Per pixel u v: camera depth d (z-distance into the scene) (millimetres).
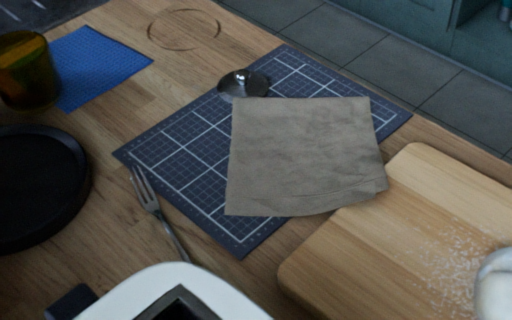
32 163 721
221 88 815
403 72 2301
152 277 403
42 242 662
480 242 624
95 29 934
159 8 969
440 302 578
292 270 607
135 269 636
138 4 979
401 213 652
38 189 693
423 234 633
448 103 2176
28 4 994
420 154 710
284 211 676
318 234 636
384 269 605
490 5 2289
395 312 572
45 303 611
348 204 662
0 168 717
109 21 948
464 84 2245
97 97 825
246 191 694
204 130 771
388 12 2429
